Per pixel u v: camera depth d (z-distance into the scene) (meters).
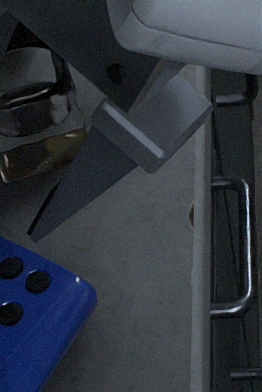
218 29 0.195
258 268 1.704
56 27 0.309
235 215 1.138
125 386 0.483
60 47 0.313
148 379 0.483
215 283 0.844
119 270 0.530
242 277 0.688
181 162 0.574
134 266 0.530
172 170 0.571
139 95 0.306
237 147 1.274
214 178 0.750
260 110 1.952
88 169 0.350
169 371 0.484
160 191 0.562
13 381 0.454
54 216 0.379
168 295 0.514
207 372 0.506
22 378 0.455
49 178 0.582
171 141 0.323
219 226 0.908
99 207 0.561
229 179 0.747
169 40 0.197
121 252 0.538
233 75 1.311
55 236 0.552
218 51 0.200
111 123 0.323
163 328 0.501
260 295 1.667
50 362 0.462
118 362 0.492
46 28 0.312
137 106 0.311
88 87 0.628
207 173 0.586
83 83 0.632
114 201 0.562
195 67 0.625
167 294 0.515
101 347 0.500
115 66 0.302
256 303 1.464
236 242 1.122
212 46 0.199
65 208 0.372
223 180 0.748
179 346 0.493
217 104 0.982
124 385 0.483
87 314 0.482
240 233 0.714
